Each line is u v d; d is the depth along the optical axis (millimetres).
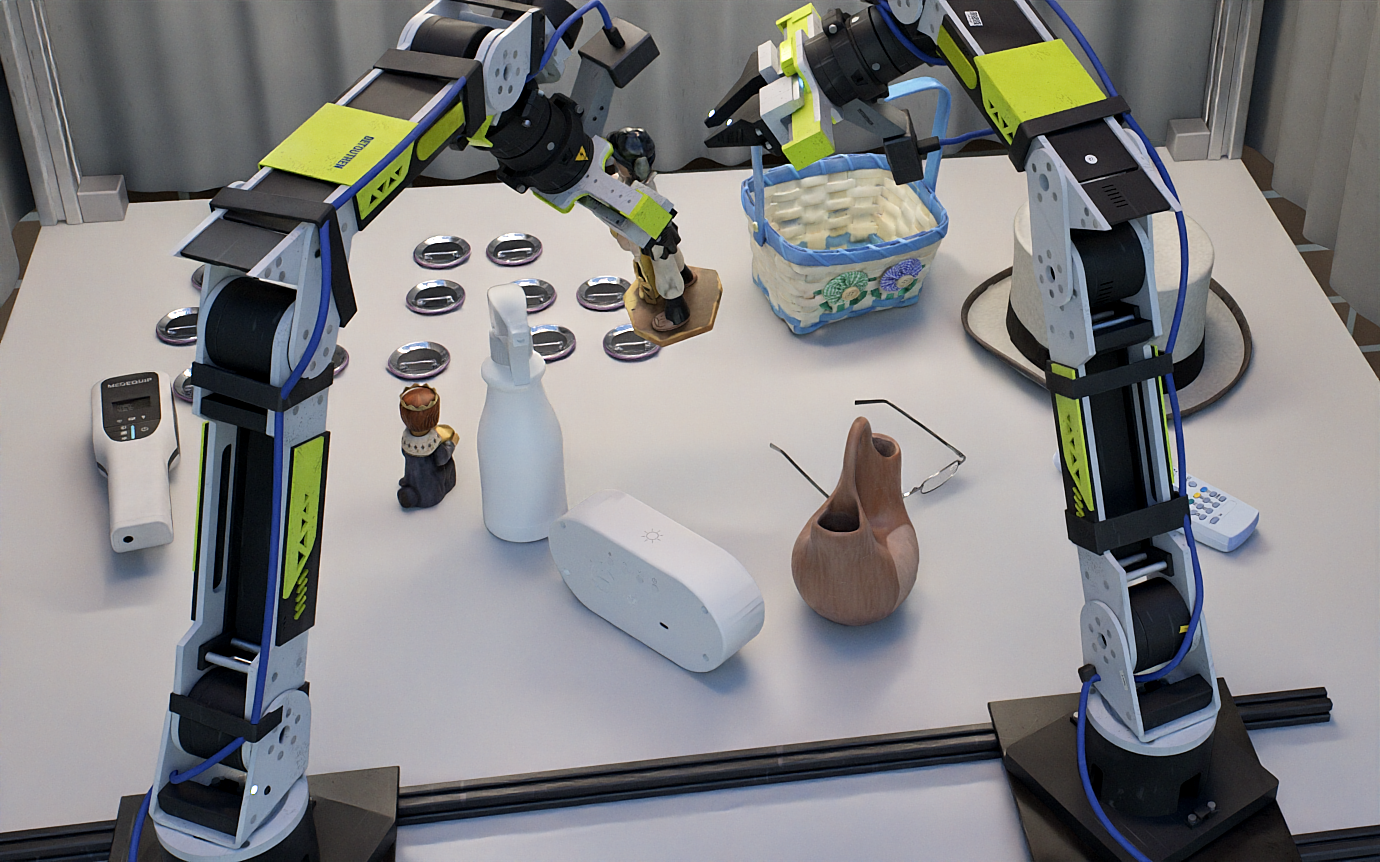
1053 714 1501
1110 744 1380
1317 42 2105
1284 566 1695
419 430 1676
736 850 1412
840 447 1803
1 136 2005
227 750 1240
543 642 1577
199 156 2100
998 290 2027
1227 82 2224
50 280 1968
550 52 1394
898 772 1480
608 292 1989
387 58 1324
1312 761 1509
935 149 1545
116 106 2060
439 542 1671
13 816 1410
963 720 1528
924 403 1865
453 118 1302
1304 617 1643
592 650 1572
